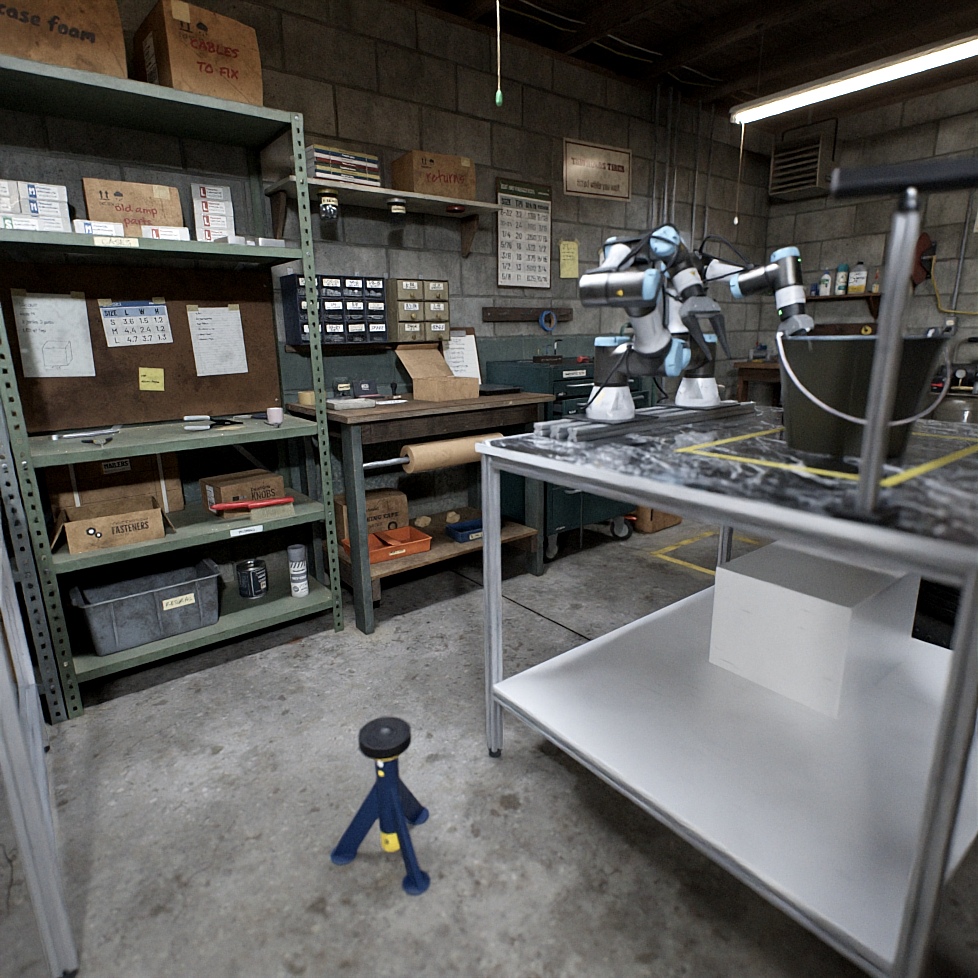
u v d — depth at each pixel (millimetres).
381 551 2465
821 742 1365
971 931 1170
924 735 1381
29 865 1034
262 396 2498
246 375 2444
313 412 2342
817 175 3878
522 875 1309
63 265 2023
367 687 2019
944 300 3790
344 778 1606
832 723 1429
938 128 3679
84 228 1733
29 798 1016
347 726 1820
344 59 2472
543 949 1151
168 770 1649
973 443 1356
